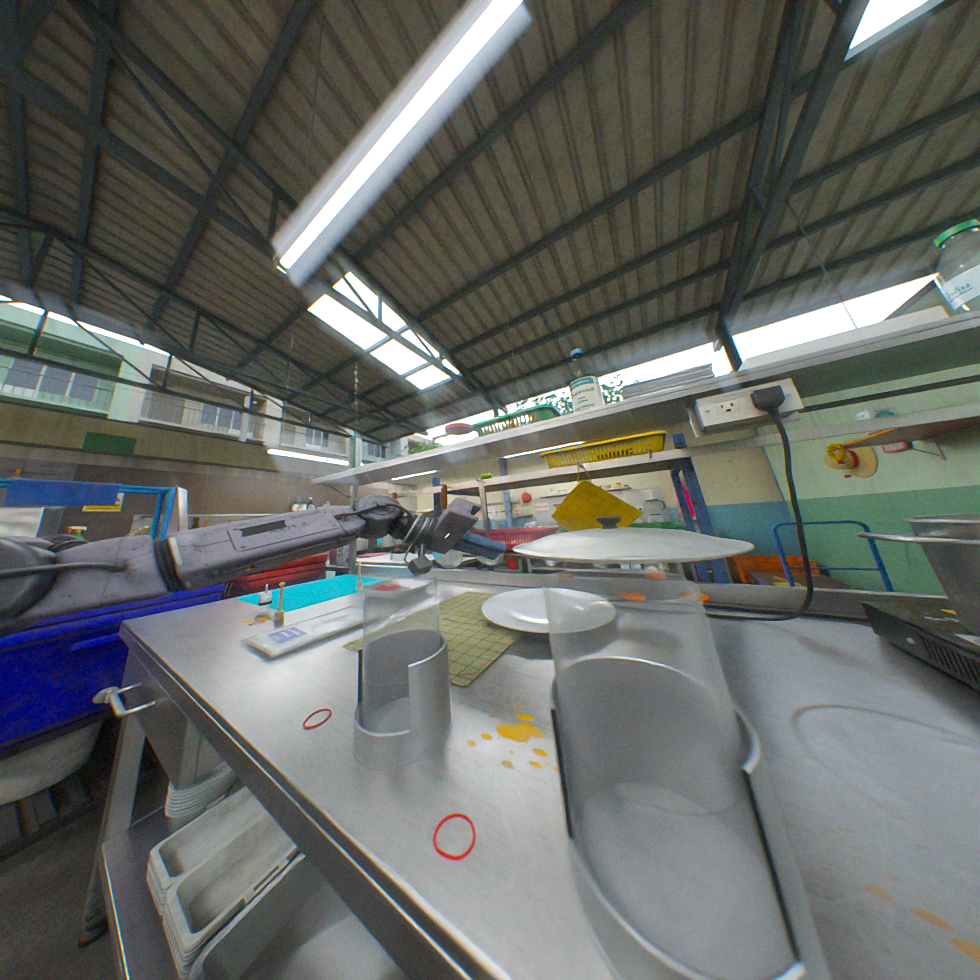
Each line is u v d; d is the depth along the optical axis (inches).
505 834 6.70
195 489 118.87
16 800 33.85
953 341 14.87
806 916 4.35
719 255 110.26
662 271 117.24
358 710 10.38
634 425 25.97
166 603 34.54
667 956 4.17
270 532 11.79
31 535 83.61
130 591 8.58
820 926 4.95
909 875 5.55
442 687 10.27
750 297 124.19
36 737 28.50
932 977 4.36
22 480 44.75
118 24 64.58
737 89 71.55
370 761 8.86
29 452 88.31
